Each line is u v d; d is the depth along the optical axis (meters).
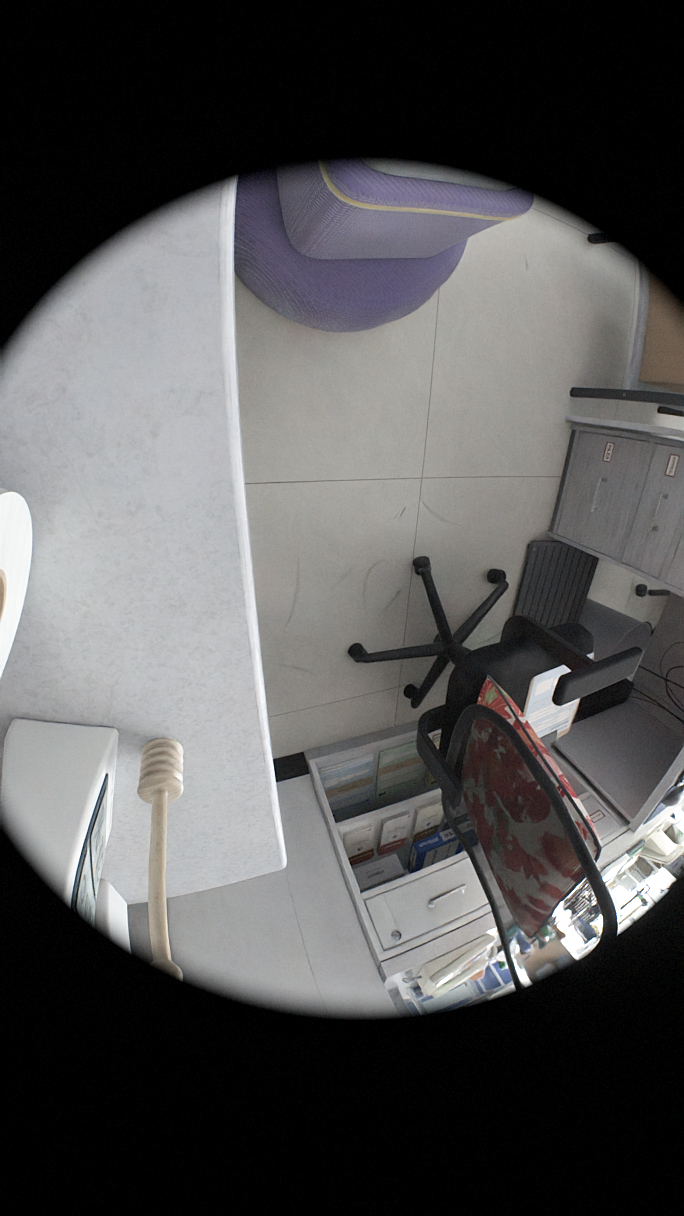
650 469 0.978
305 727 1.372
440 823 1.340
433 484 1.124
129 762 0.177
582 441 1.175
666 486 0.943
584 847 0.457
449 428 1.063
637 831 1.068
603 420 1.049
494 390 1.059
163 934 0.106
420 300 0.744
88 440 0.116
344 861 1.017
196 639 0.162
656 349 0.887
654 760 1.290
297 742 1.391
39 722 0.148
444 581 1.306
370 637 1.296
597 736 1.411
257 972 0.776
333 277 0.648
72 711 0.154
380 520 1.113
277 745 1.362
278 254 0.603
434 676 1.318
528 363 1.058
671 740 1.374
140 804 0.191
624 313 1.092
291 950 0.837
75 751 0.144
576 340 1.078
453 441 1.085
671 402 0.856
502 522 1.285
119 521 0.131
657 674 1.448
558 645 0.785
